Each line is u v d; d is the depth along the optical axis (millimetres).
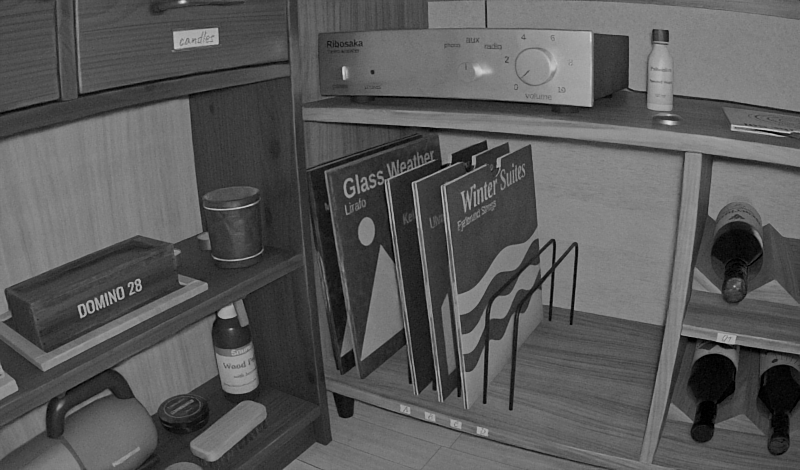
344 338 931
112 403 687
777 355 762
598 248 1064
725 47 866
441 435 926
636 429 760
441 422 836
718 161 908
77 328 565
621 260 1048
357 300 900
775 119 656
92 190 714
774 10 782
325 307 918
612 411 806
